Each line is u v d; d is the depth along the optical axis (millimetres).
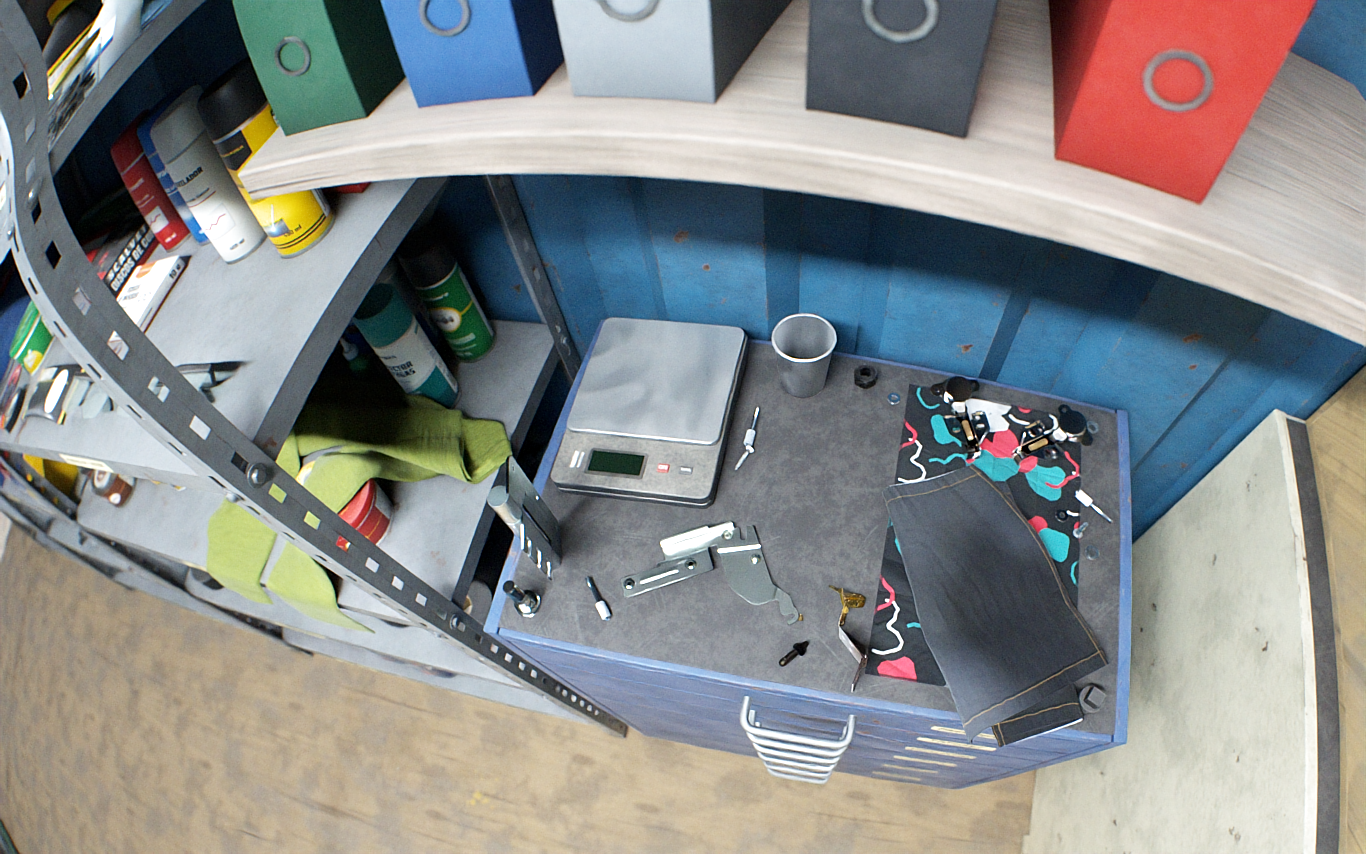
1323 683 652
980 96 263
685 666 689
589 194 672
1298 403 767
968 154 244
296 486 419
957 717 698
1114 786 1089
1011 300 722
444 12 190
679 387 751
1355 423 671
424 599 697
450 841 1379
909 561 728
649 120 238
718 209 645
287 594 679
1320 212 269
